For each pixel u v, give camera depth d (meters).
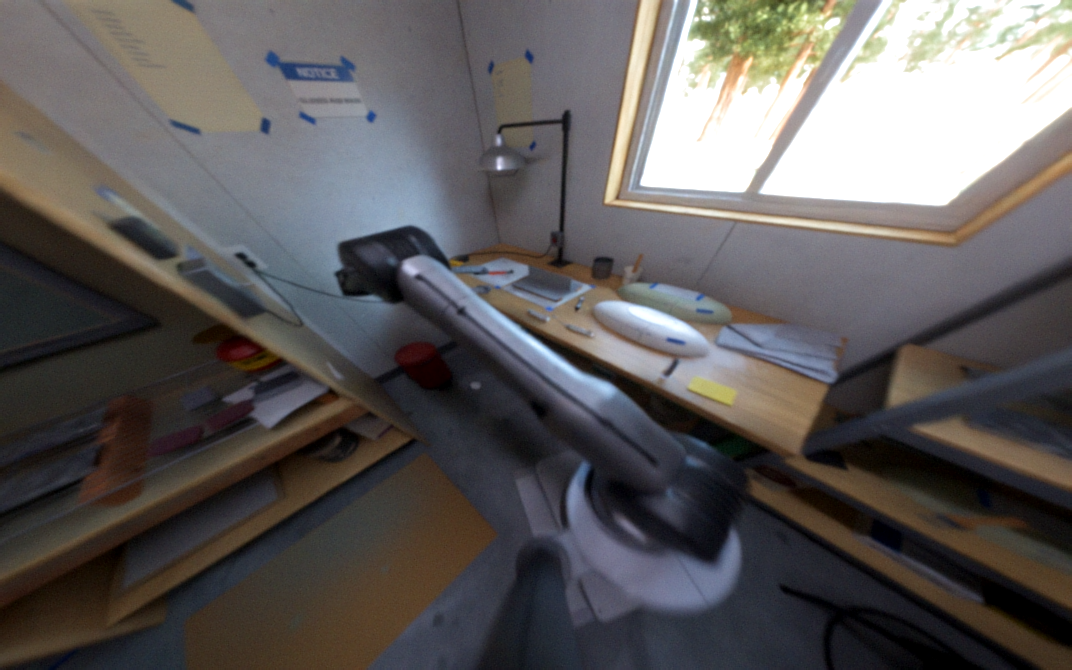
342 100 0.851
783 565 0.943
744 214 0.792
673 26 0.682
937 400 0.462
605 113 0.812
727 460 0.309
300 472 1.152
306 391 0.792
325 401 0.824
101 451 0.673
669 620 0.855
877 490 0.718
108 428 0.730
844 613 0.711
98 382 0.795
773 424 0.569
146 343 0.809
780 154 0.690
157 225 0.596
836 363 0.696
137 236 0.410
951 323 0.619
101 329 0.714
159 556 0.924
